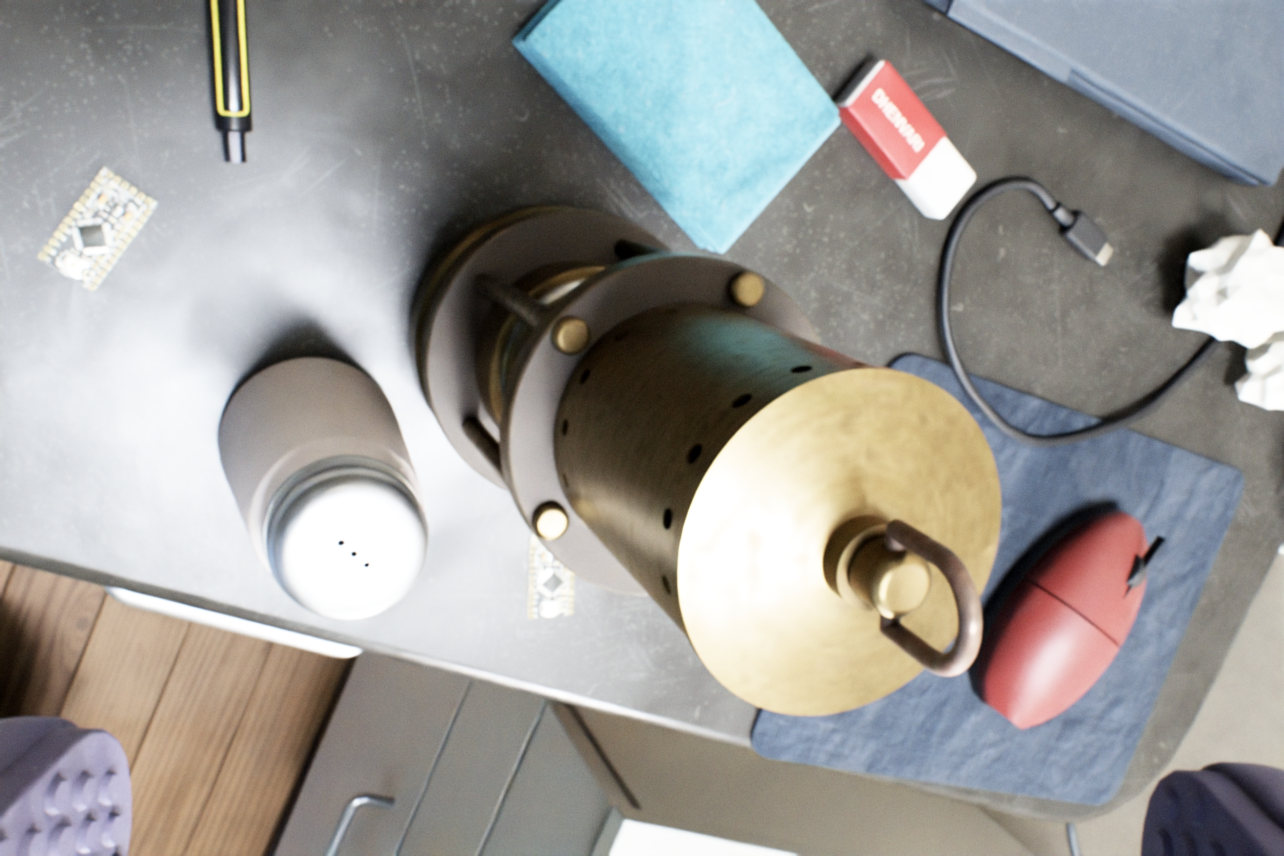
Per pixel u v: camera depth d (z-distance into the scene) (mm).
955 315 452
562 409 258
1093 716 535
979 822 855
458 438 345
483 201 370
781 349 214
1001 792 529
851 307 433
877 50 410
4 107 314
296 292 355
